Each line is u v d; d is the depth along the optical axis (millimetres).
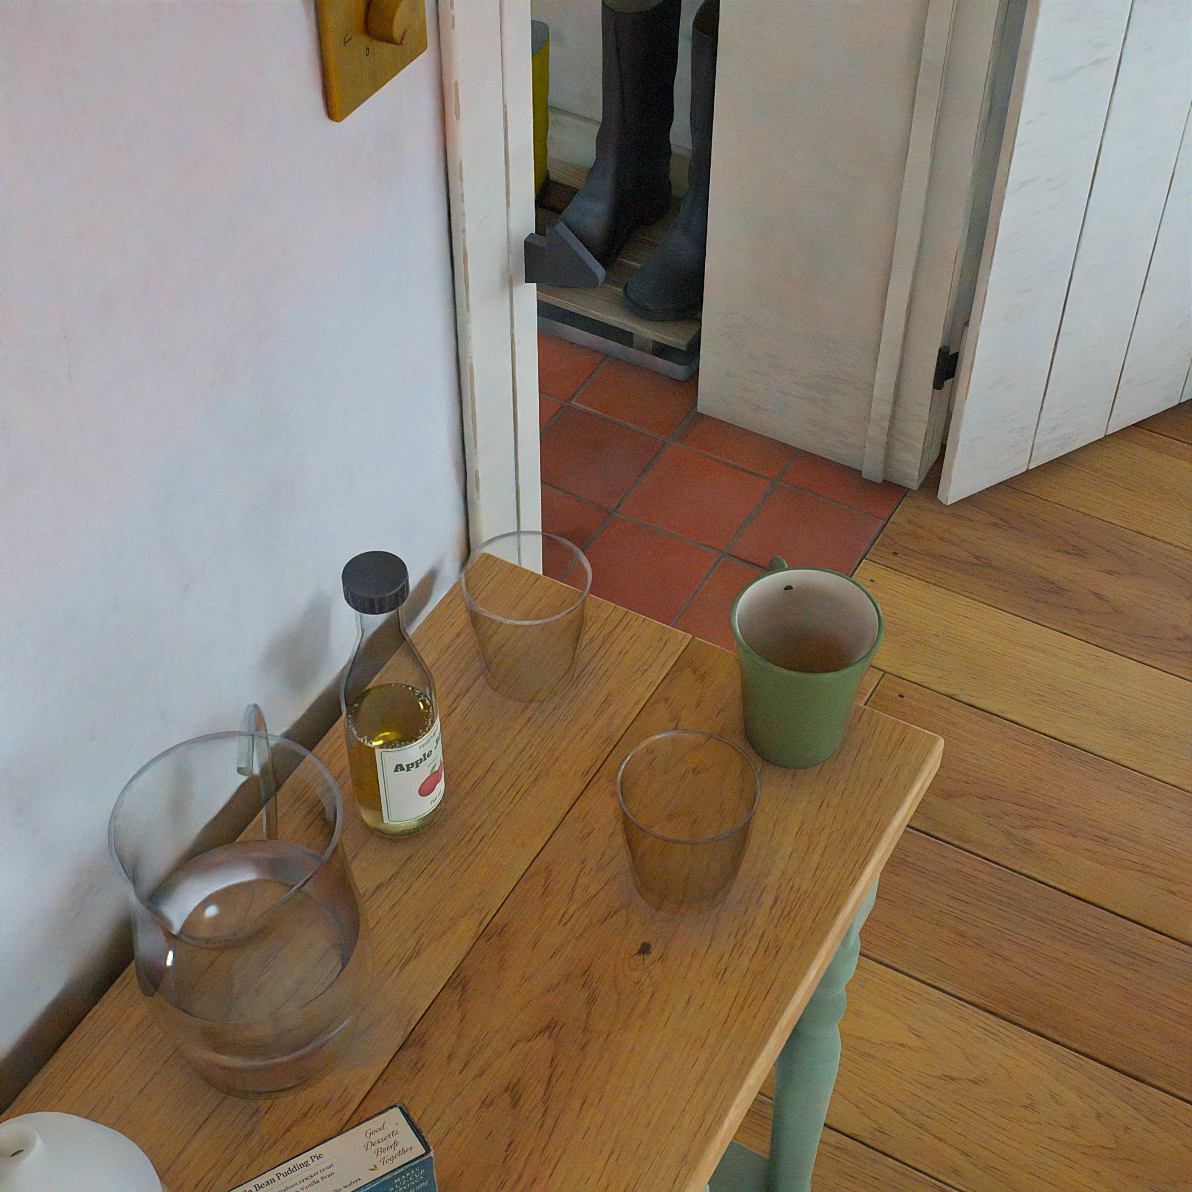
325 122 995
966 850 2131
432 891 1118
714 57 2532
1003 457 2488
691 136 2657
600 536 2466
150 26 844
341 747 1192
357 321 1098
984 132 2159
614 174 2717
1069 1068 1940
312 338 1061
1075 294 2339
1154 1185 1853
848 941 1283
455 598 1281
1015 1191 1849
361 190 1051
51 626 941
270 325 1018
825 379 2479
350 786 1171
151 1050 1046
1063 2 1995
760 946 1093
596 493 2522
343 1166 903
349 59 973
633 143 2704
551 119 2946
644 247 2794
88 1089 1029
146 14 839
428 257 1146
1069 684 2295
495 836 1146
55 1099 1025
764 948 1092
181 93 881
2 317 827
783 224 2351
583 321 2768
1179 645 2339
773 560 1177
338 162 1020
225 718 1130
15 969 1027
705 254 2680
